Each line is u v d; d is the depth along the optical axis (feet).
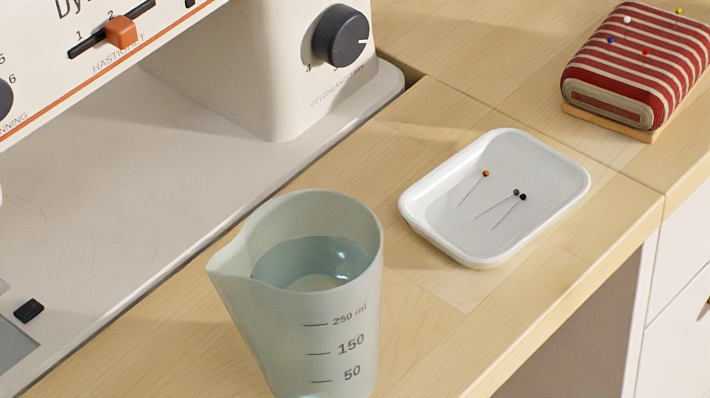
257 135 2.794
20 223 2.654
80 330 2.460
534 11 3.039
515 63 2.919
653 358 3.385
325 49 2.678
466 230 2.568
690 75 2.725
